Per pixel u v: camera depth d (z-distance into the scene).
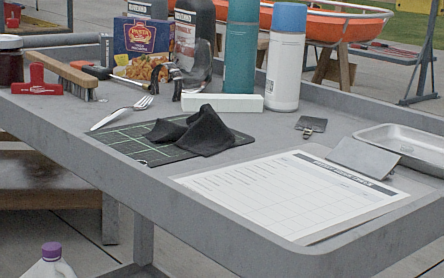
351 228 0.661
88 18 8.041
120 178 0.719
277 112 1.109
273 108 1.112
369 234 0.571
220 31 7.676
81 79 1.084
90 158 0.766
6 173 2.362
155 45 1.259
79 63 1.303
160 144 0.887
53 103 1.069
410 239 0.639
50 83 1.122
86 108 1.052
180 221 0.641
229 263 0.591
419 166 0.844
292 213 0.683
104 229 2.161
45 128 0.849
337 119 1.090
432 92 4.819
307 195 0.736
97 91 1.171
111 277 1.674
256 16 1.155
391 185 0.787
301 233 0.637
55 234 2.246
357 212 0.697
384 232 0.592
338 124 1.059
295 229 0.645
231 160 0.848
